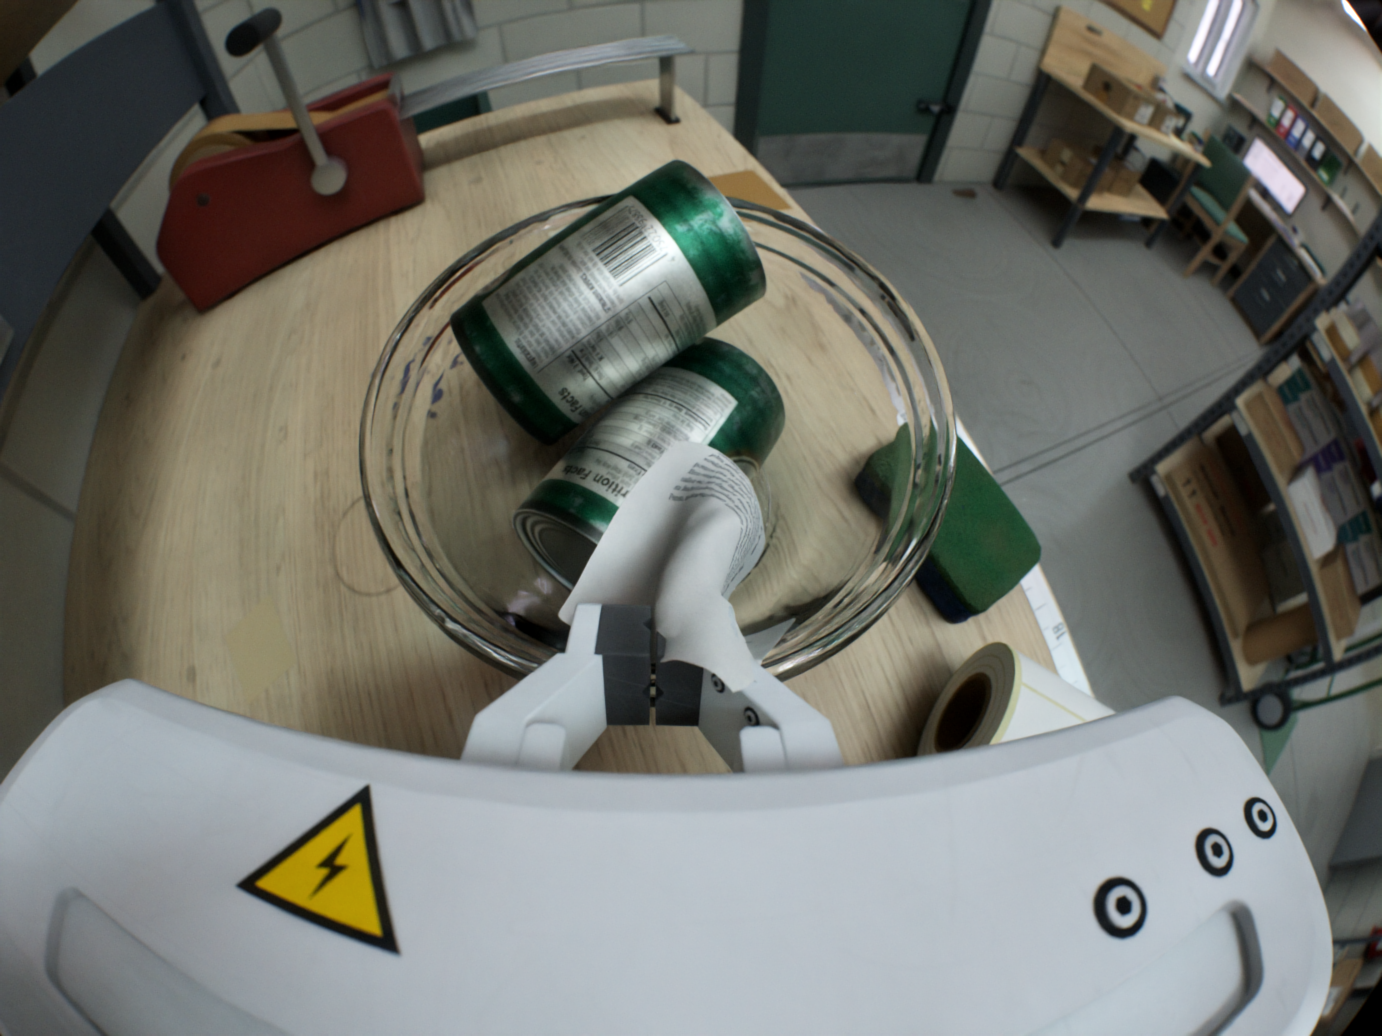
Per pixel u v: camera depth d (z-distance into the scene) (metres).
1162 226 1.747
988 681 0.189
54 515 0.251
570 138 0.440
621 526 0.173
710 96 1.355
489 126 0.465
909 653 0.243
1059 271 1.709
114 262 0.324
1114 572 1.176
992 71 1.346
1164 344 1.586
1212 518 1.074
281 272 0.376
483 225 0.379
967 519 0.239
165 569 0.258
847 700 0.235
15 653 0.166
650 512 0.176
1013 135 1.685
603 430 0.199
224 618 0.247
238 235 0.318
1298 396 0.693
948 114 1.521
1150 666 1.057
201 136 0.236
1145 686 1.035
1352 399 0.403
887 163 1.781
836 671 0.241
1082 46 1.131
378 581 0.259
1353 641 0.935
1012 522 0.238
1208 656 1.046
